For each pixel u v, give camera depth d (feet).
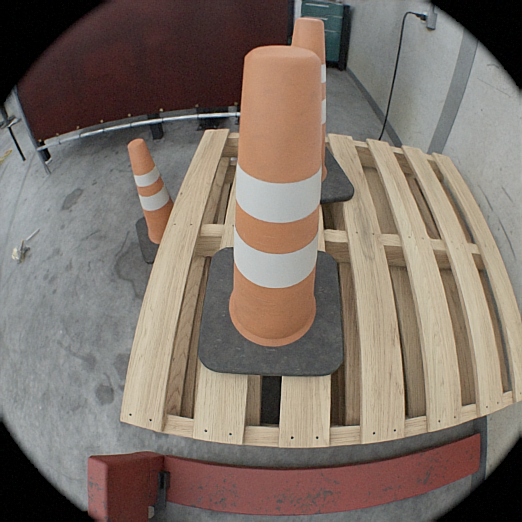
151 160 2.738
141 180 2.794
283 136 0.662
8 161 5.918
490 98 1.948
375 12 4.496
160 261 2.010
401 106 4.551
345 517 1.771
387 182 2.549
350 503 1.705
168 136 5.290
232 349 1.581
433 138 3.537
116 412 2.387
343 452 2.223
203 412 1.426
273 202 0.831
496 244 2.318
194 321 2.166
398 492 1.703
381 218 2.821
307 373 1.502
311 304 1.562
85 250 3.606
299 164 0.738
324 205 3.402
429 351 1.602
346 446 2.258
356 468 1.921
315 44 1.410
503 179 2.085
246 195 0.863
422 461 1.862
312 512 1.680
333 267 1.898
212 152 2.788
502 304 1.762
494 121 2.013
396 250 2.220
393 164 2.741
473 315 1.728
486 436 1.842
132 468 1.384
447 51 2.462
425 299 1.826
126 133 5.563
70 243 3.689
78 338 2.839
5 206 4.437
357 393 1.799
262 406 2.531
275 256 1.019
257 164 0.750
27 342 2.708
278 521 1.791
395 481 1.783
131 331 2.944
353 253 2.054
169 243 2.105
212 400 1.470
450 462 1.784
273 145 0.685
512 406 1.613
